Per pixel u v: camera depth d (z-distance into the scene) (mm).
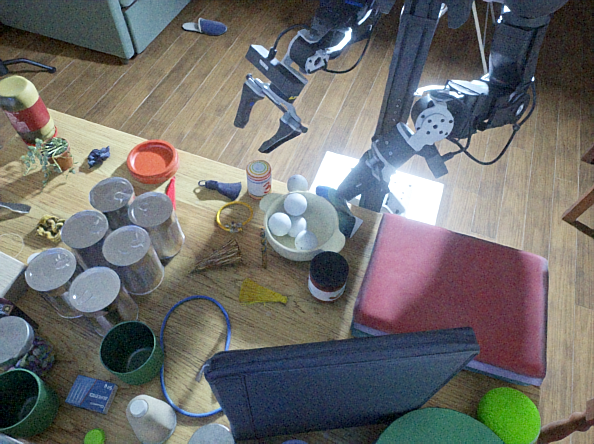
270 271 848
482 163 789
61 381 727
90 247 748
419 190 1333
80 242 750
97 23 2184
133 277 762
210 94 2253
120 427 690
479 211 1880
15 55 2394
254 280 836
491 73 832
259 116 2172
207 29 2504
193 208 926
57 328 776
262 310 803
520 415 634
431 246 788
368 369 440
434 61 2445
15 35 2492
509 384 740
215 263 836
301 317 797
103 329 739
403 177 1360
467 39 2566
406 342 428
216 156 2020
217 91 2267
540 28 718
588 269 1735
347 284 836
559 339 1573
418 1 754
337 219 833
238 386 437
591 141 2127
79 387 705
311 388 473
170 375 736
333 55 894
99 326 728
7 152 1001
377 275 753
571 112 2238
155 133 2092
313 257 819
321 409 560
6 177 961
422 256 778
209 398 717
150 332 704
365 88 2306
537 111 2238
